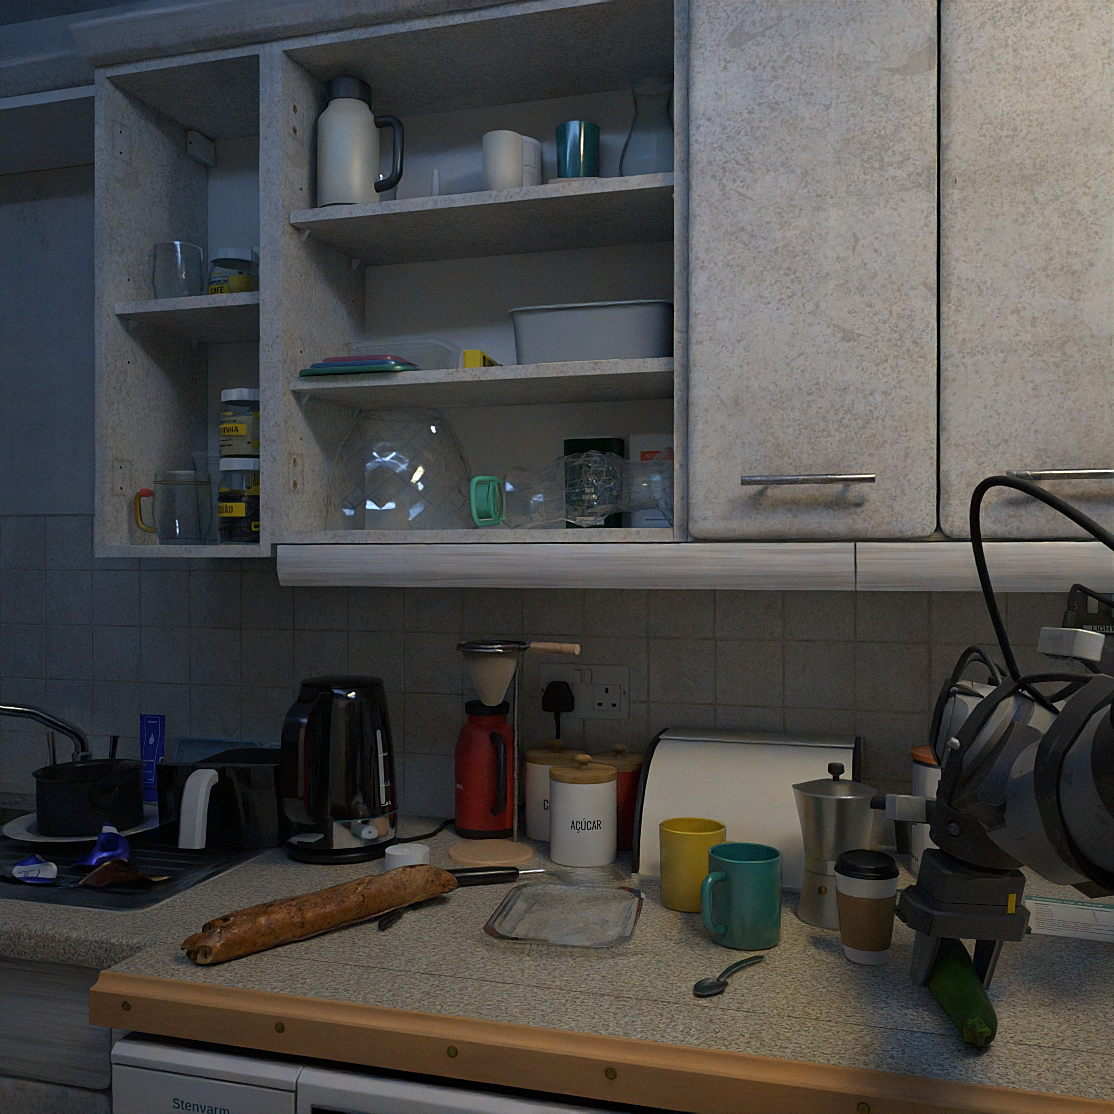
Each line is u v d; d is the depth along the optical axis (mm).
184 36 1557
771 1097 901
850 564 1310
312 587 1850
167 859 1538
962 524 1270
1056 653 1000
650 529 1396
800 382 1322
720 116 1349
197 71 1614
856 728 1597
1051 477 1214
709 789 1454
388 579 1490
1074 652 962
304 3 1489
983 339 1263
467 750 1639
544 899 1350
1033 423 1248
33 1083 1278
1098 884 614
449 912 1300
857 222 1303
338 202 1577
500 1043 971
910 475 1286
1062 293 1239
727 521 1348
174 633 1929
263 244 1556
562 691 1690
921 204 1282
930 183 1280
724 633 1651
